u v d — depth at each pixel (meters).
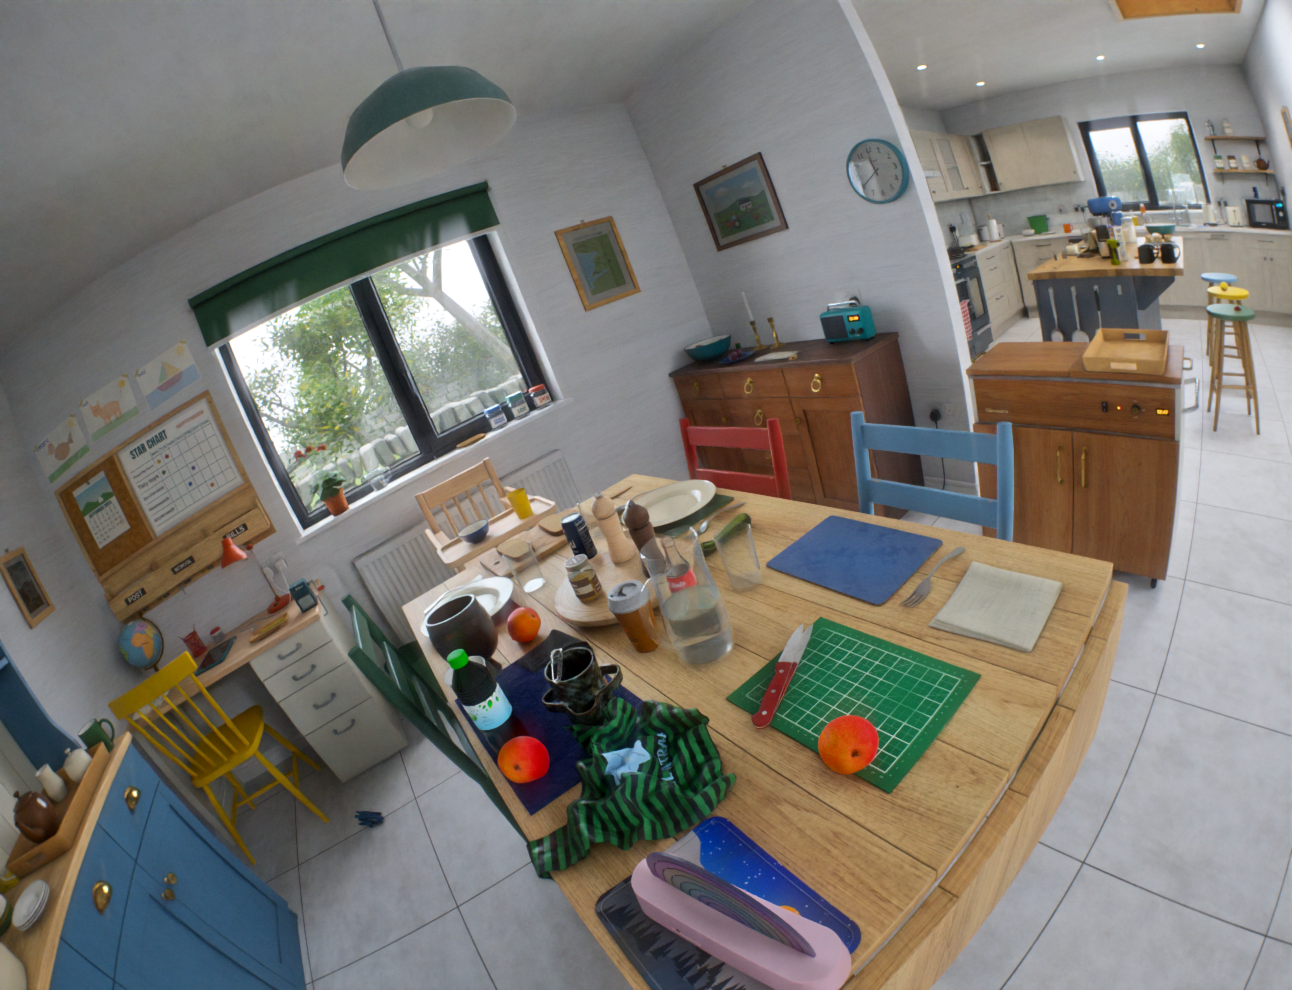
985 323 4.045
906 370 2.276
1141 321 1.914
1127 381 1.118
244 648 1.839
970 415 2.114
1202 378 2.156
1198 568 1.211
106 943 0.510
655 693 0.852
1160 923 0.508
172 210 1.532
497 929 1.232
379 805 1.860
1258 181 1.748
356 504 2.443
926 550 0.894
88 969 0.409
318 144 1.772
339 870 1.566
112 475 1.759
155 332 1.783
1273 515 1.095
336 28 1.063
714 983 0.398
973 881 0.407
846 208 2.068
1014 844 0.491
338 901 1.426
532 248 2.635
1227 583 1.073
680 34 1.942
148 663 1.783
